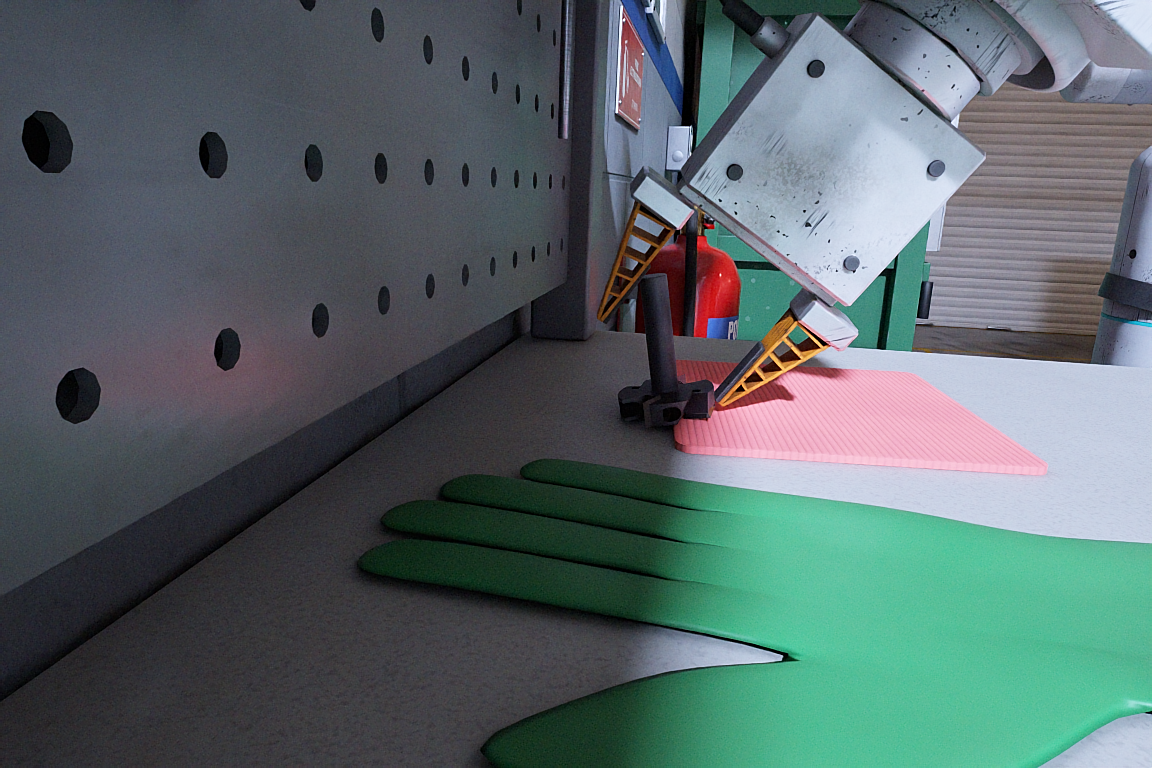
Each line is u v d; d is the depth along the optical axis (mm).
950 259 6344
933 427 340
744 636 174
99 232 122
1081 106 5953
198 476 151
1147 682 161
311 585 194
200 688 154
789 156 292
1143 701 156
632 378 422
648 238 320
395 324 240
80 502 123
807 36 275
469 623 180
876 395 392
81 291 120
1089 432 353
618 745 135
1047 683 160
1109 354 698
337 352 204
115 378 128
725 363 454
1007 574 208
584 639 176
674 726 140
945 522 236
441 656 167
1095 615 189
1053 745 142
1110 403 407
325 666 162
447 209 277
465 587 190
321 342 195
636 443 314
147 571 195
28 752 135
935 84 270
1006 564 213
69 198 116
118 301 127
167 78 135
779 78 281
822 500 250
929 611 188
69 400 167
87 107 118
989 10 253
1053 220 6155
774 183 296
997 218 6225
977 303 6374
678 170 1800
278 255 173
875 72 278
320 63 184
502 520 224
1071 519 254
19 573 113
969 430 338
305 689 155
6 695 157
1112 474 298
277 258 173
